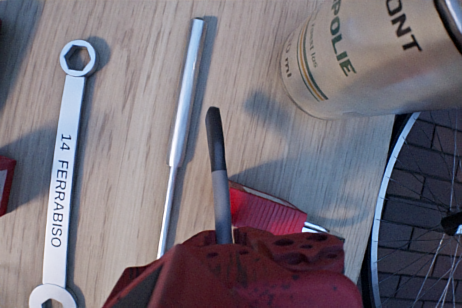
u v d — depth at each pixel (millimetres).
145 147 219
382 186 842
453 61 81
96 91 214
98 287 221
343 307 77
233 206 188
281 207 191
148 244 222
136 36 215
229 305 66
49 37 210
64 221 211
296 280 77
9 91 209
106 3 212
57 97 212
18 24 207
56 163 208
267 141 226
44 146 213
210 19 219
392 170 892
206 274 68
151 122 219
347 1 121
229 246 99
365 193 234
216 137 177
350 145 232
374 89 128
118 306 62
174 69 218
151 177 220
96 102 215
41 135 212
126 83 216
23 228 214
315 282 76
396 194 899
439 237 918
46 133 213
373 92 131
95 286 220
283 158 228
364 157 233
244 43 222
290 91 215
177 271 59
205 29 211
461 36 73
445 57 83
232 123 223
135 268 107
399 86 112
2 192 202
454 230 526
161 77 218
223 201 167
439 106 112
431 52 86
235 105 223
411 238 911
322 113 204
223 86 222
